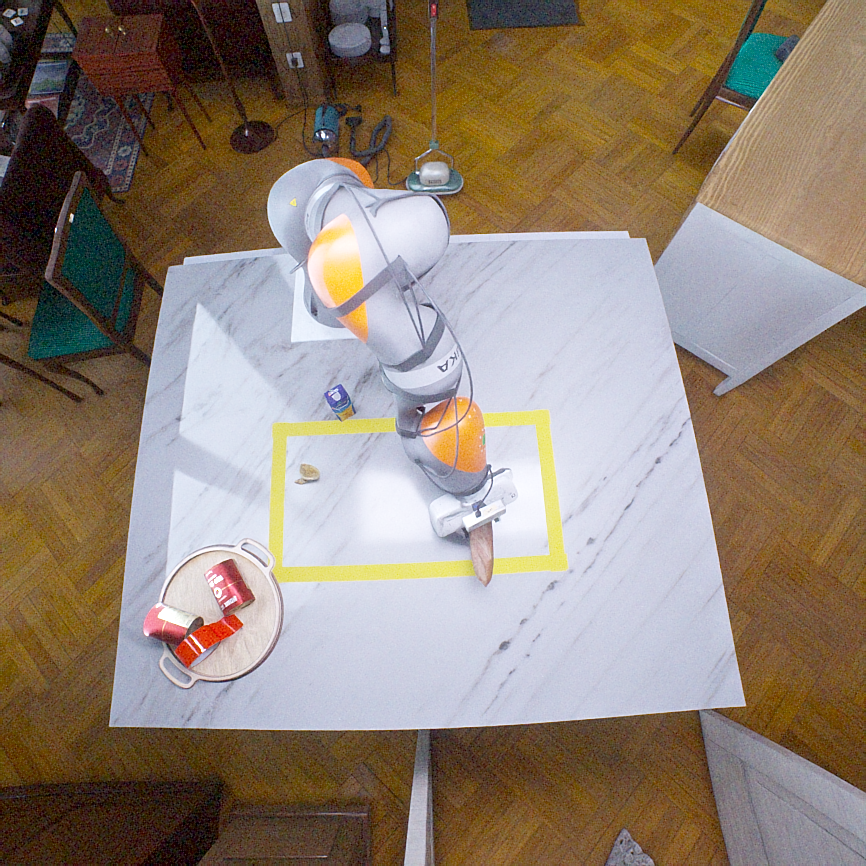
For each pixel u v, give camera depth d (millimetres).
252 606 1100
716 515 1947
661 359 1262
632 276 1347
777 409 2083
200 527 1168
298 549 1144
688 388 2133
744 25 1948
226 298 1376
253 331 1337
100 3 3262
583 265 1364
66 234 1386
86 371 2289
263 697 1039
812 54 1555
